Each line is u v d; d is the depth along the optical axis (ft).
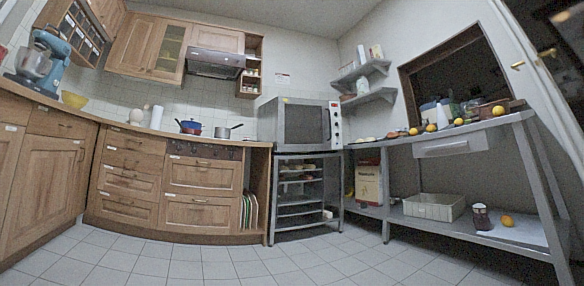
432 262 1.648
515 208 1.411
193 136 4.503
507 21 1.288
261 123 6.423
